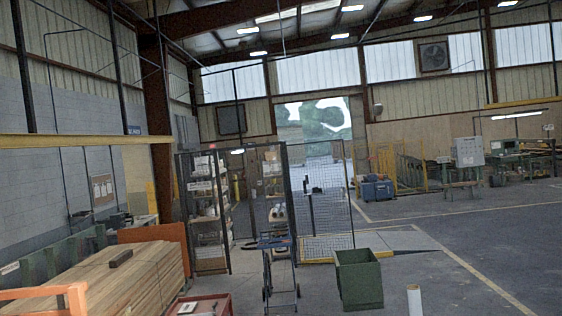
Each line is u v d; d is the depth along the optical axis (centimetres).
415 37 1749.3
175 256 594.2
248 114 1803.4
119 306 406.8
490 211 992.7
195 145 1632.1
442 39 1762.2
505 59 1756.5
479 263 650.6
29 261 446.9
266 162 790.3
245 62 1793.2
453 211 1039.5
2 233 571.3
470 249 724.8
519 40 1751.3
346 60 1778.3
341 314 526.2
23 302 406.7
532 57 1755.6
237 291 652.5
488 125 1754.4
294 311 552.0
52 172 703.1
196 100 1808.9
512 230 811.2
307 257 759.7
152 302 491.0
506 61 1756.7
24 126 644.1
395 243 789.5
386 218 1049.4
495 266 629.7
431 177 1641.0
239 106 1794.3
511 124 1751.1
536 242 720.7
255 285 670.2
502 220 896.0
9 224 586.8
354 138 1798.2
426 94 1773.7
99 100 905.6
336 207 1287.4
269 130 1802.2
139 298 456.2
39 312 312.1
